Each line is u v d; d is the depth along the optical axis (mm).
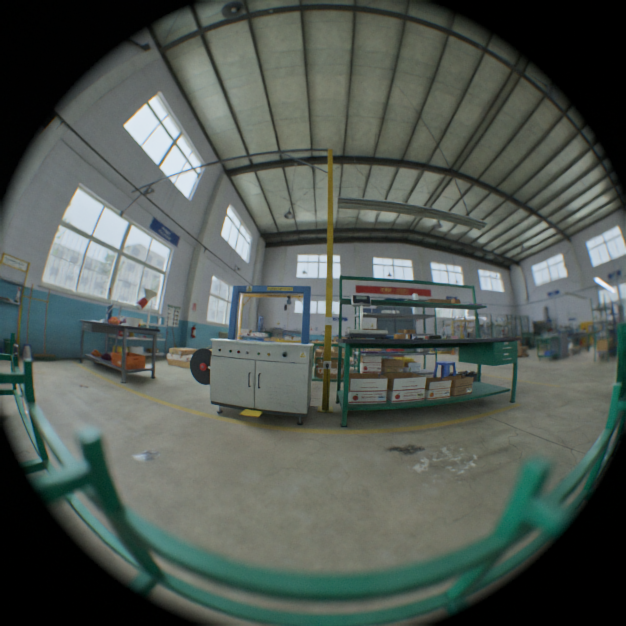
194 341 5809
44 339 1117
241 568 110
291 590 83
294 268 13760
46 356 1113
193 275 5730
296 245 14068
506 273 12938
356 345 2268
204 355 1832
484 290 12805
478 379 2093
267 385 1542
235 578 89
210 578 79
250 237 11280
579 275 5211
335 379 3391
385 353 3490
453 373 2824
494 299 12626
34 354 866
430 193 8390
